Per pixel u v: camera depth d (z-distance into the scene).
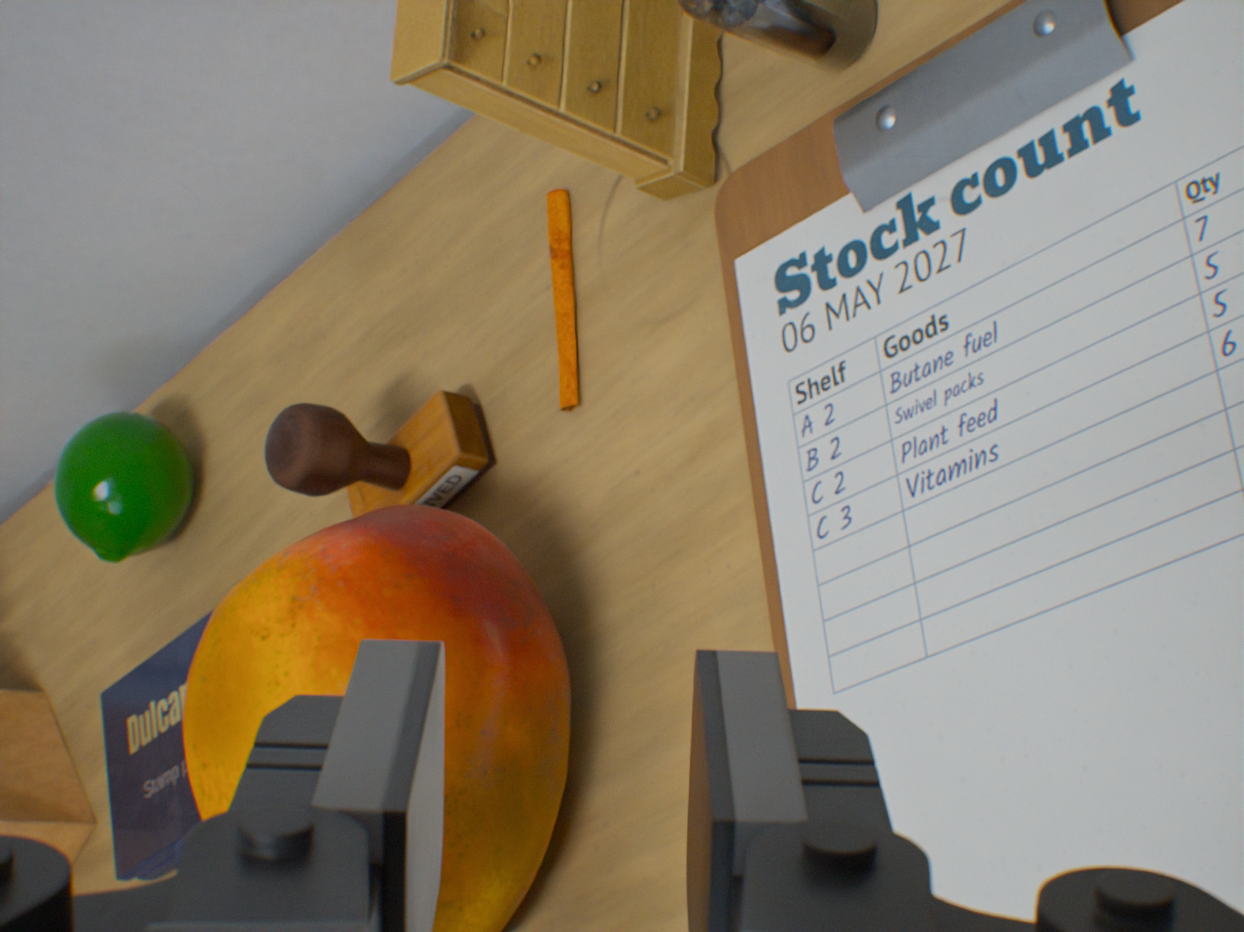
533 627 0.729
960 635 0.656
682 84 0.765
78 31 0.820
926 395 0.681
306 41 0.848
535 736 0.722
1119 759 0.609
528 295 0.834
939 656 0.660
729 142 0.770
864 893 0.149
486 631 0.712
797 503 0.712
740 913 0.157
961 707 0.651
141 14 0.818
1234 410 0.602
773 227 0.743
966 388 0.670
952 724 0.652
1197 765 0.592
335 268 0.928
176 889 0.146
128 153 0.888
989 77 0.673
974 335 0.671
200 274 0.970
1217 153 0.620
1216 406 0.606
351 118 0.894
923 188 0.696
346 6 0.834
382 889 0.162
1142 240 0.633
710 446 0.751
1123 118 0.646
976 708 0.647
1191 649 0.599
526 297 0.835
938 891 0.645
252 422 0.953
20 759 1.003
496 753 0.710
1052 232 0.657
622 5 0.755
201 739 0.725
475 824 0.710
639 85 0.754
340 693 0.700
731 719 0.179
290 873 0.149
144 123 0.873
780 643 0.708
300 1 0.827
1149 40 0.644
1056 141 0.662
